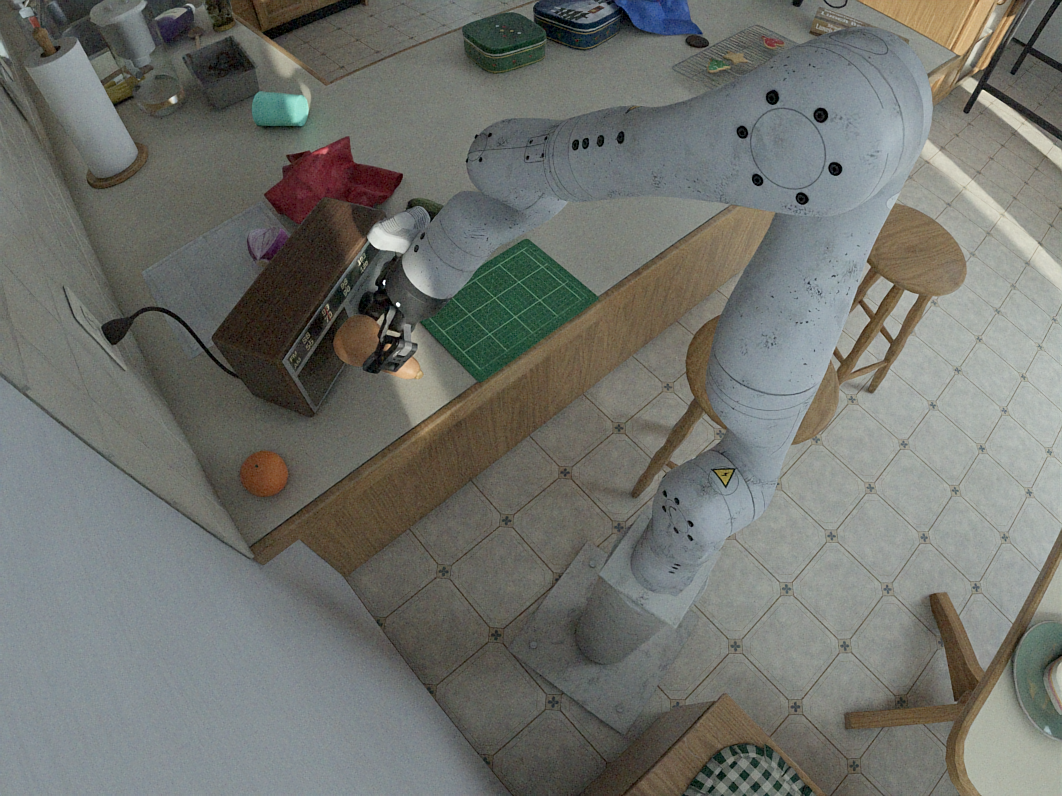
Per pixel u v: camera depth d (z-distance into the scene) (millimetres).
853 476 1754
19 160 728
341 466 776
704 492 580
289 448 789
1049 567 866
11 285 424
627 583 859
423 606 1562
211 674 365
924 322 2069
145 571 379
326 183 1012
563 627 1526
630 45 1330
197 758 269
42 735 175
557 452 1795
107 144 1030
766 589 1584
